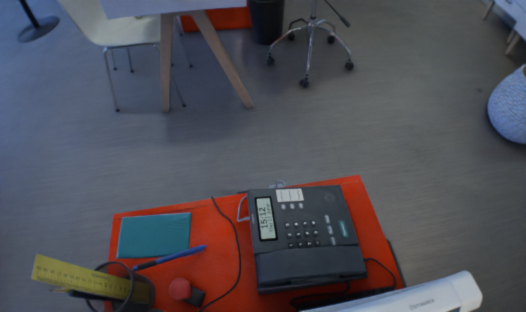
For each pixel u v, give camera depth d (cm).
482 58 184.6
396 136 146.9
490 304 97.7
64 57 207.1
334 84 171.8
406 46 192.8
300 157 142.0
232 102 166.7
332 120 155.1
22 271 113.2
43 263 32.9
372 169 136.0
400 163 137.2
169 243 53.6
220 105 165.8
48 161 148.2
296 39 201.1
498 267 105.5
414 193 127.6
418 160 137.7
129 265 51.6
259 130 153.4
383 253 50.8
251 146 147.4
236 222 55.7
